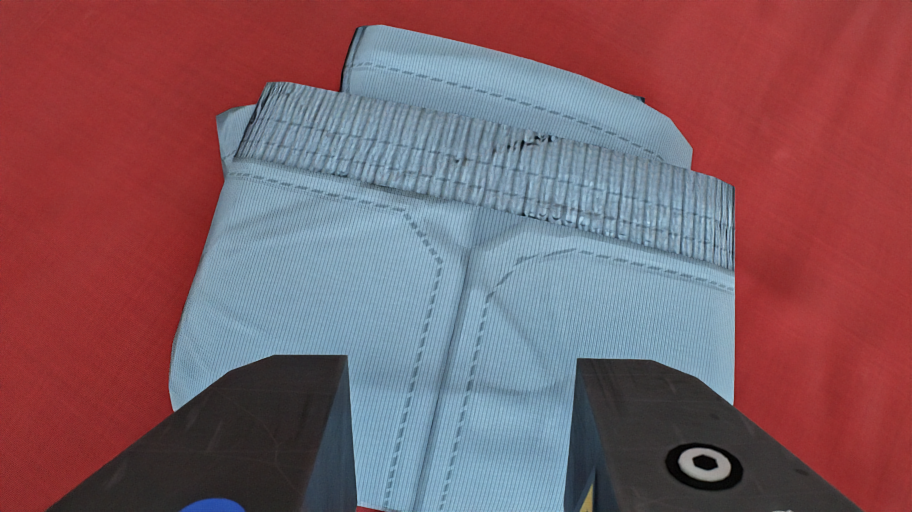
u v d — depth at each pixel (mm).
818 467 146
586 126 153
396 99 155
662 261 139
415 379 128
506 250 138
